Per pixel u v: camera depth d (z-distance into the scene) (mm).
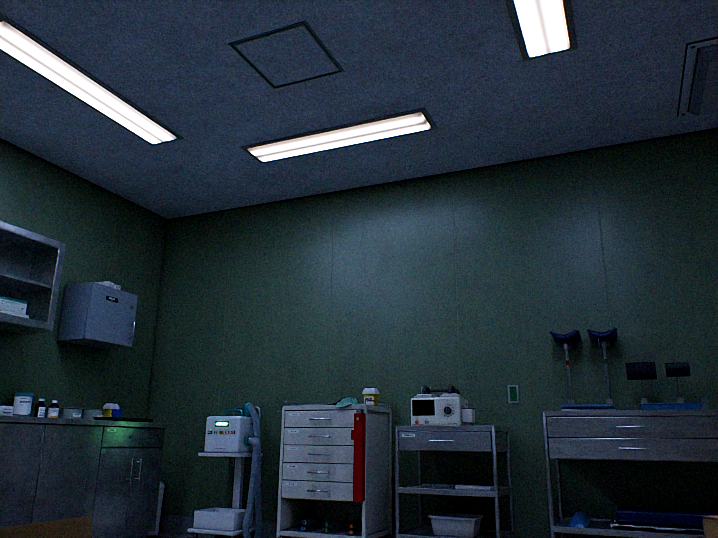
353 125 3941
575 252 4089
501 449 3711
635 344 3792
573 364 3908
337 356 4601
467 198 4510
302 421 4007
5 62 3341
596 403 3794
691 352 3657
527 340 4064
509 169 4436
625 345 3814
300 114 3834
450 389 3808
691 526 3110
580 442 3280
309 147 4205
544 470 3813
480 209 4446
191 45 3178
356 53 3227
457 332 4274
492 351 4139
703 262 3759
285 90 3574
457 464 4037
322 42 3141
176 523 4782
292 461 3961
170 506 4848
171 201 5255
